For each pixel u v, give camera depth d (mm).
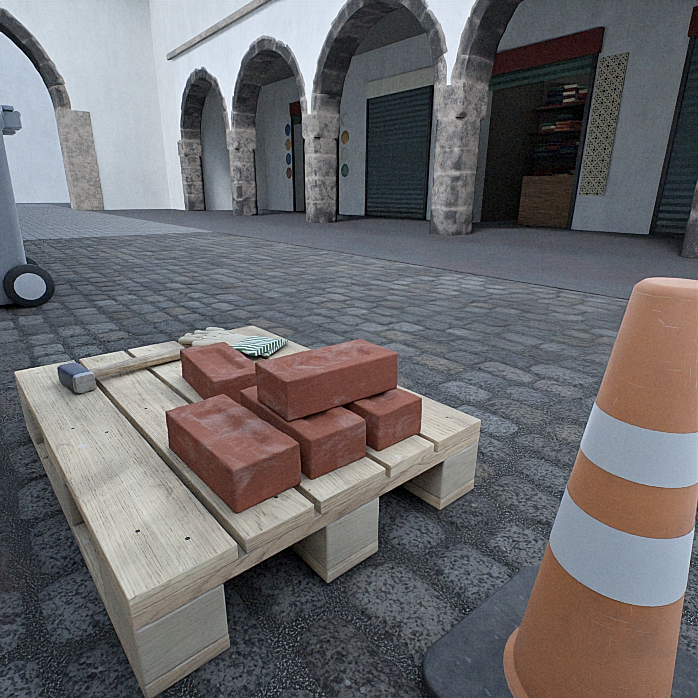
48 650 570
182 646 519
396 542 748
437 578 681
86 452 717
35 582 668
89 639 584
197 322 1991
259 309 2203
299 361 747
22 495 853
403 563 708
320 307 2265
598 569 409
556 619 447
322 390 699
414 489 855
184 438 670
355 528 671
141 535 546
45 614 617
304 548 693
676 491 375
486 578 674
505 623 578
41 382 976
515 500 846
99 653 562
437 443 759
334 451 666
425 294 2572
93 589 652
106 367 986
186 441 664
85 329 1879
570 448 1025
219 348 999
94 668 544
